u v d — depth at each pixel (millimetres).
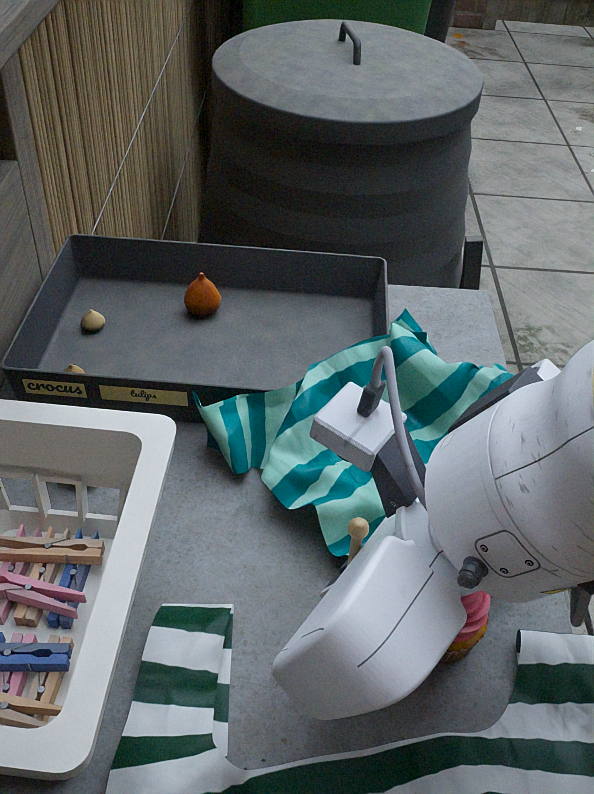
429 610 357
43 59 809
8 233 650
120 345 698
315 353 703
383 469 379
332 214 1327
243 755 443
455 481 331
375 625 341
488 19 4022
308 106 1230
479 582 324
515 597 339
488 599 478
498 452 311
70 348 692
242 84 1285
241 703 465
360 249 1363
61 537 528
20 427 493
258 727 455
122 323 721
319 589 527
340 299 764
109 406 625
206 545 548
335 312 749
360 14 1712
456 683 481
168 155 1617
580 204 2707
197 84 1994
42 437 497
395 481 380
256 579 530
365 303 762
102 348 694
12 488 577
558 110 3312
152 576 527
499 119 3205
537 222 2598
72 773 343
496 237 2513
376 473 383
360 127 1220
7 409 497
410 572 362
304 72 1301
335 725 458
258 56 1349
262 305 752
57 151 882
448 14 2185
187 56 1800
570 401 280
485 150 2982
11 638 471
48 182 857
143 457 473
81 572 508
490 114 3239
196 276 762
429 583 364
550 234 2545
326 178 1289
